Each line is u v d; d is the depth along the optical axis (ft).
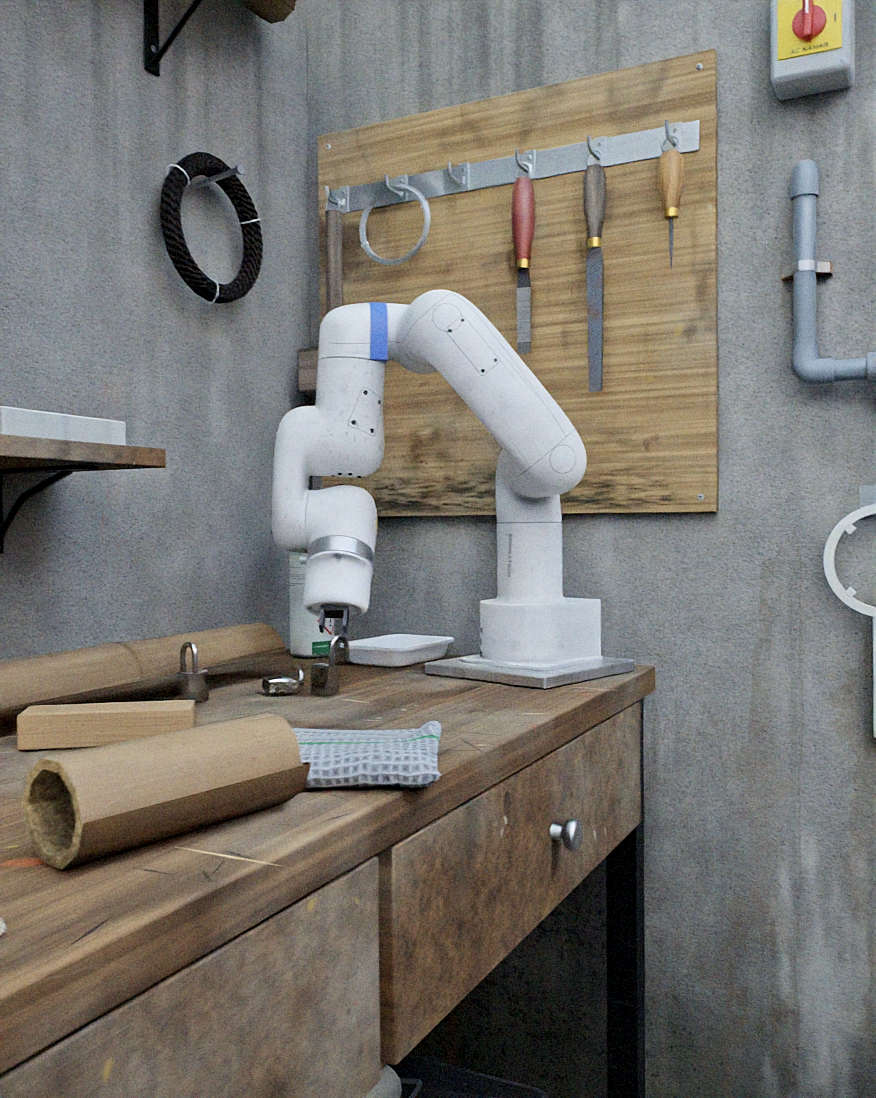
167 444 4.252
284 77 5.001
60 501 3.737
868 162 3.975
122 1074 1.497
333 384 3.765
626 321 4.384
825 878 4.115
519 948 4.747
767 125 4.146
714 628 4.295
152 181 4.169
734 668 4.261
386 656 4.224
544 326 4.558
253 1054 1.781
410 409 4.883
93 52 3.879
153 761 1.849
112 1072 1.479
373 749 2.308
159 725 2.749
